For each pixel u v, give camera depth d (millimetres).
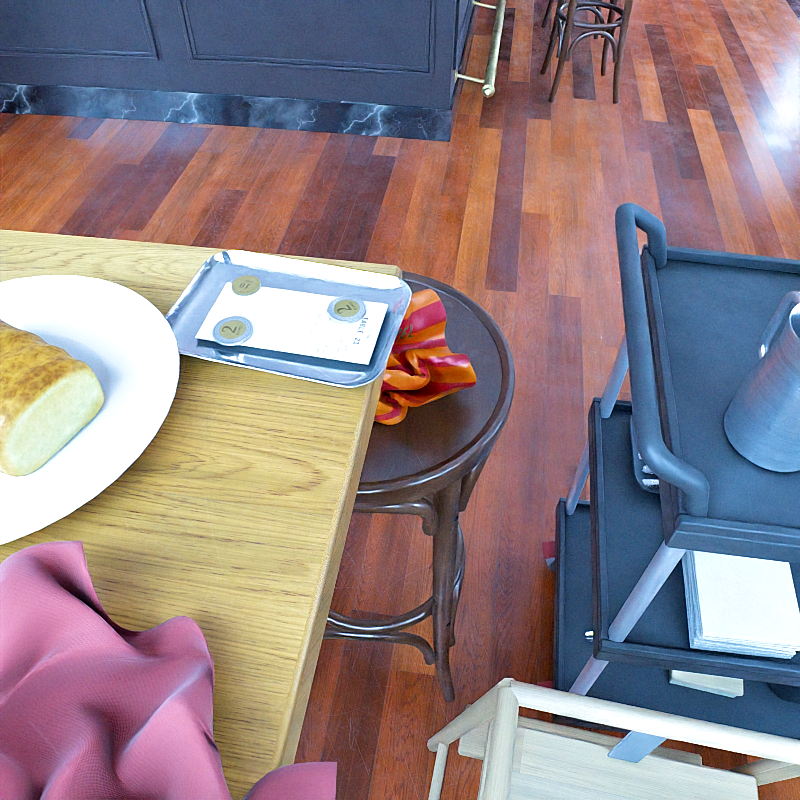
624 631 887
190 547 337
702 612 909
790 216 2469
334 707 1348
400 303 450
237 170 2665
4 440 333
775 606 913
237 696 290
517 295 2168
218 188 2580
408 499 752
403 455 762
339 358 417
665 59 3375
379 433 783
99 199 2539
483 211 2475
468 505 1658
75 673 272
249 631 309
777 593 926
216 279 470
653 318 850
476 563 1556
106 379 402
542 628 1455
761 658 915
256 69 2704
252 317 441
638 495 1090
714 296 900
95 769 247
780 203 2525
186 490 360
